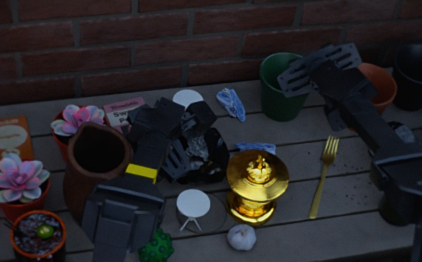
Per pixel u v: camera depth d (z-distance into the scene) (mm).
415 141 1551
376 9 1678
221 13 1592
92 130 1397
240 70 1734
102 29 1553
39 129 1602
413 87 1659
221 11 1588
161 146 1234
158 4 1535
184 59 1672
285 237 1495
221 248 1467
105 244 1030
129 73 1667
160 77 1698
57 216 1370
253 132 1650
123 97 1677
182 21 1584
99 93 1693
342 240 1502
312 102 1719
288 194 1559
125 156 1362
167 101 1346
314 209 1537
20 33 1514
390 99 1601
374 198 1572
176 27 1593
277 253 1471
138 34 1585
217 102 1693
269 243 1483
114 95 1679
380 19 1705
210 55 1680
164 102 1339
